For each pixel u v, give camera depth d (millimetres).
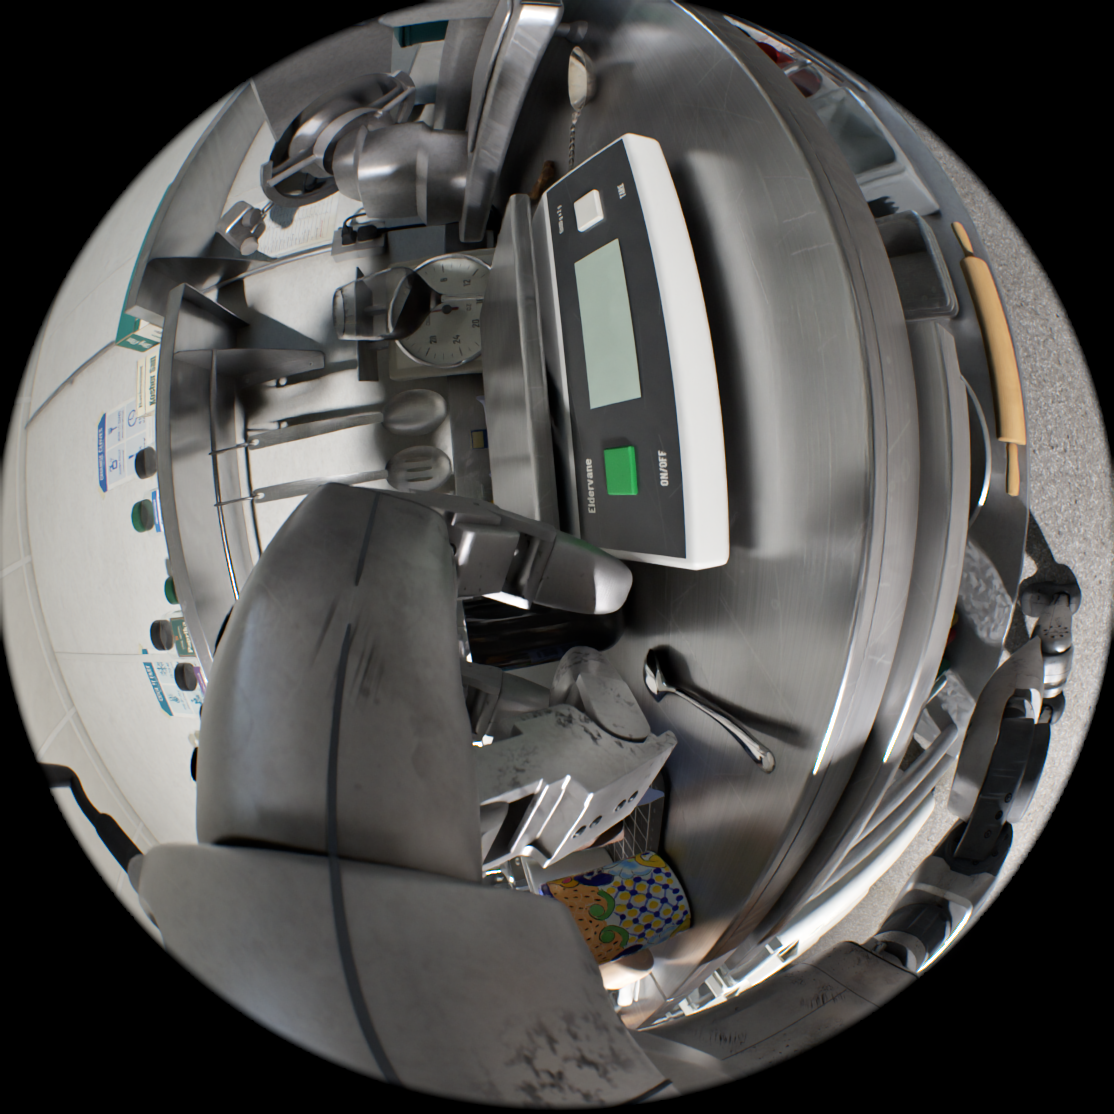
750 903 146
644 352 147
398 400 559
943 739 410
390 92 283
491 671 146
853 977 66
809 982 80
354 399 722
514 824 73
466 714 53
